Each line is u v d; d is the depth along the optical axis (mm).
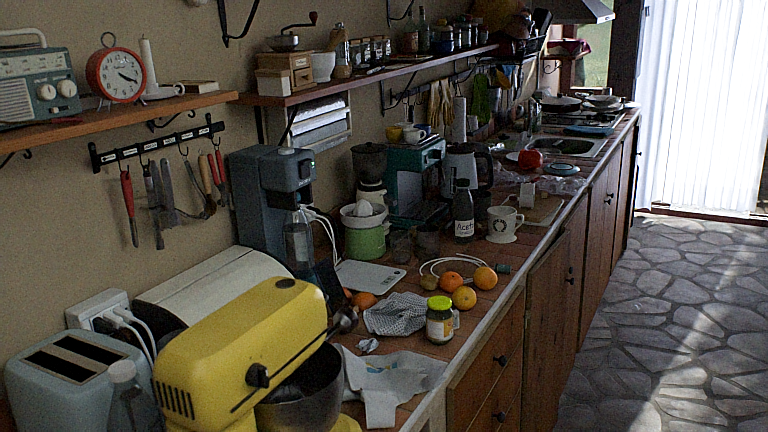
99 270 1303
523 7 2948
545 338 2083
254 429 886
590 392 2656
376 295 1676
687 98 4319
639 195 4666
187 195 1496
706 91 4208
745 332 3057
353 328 1466
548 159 2940
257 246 1613
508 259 1858
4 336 1138
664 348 2952
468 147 2329
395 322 1461
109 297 1282
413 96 2540
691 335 3050
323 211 2048
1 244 1112
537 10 3047
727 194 4390
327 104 1868
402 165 2025
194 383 783
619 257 3970
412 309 1502
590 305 3038
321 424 984
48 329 1216
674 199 4571
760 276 3624
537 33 3019
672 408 2531
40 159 1155
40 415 1037
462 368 1385
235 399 832
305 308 958
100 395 1006
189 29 1432
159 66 1371
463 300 1531
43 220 1177
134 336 1393
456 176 2304
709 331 3078
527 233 2056
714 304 3333
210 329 869
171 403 811
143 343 1237
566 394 2653
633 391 2651
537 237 2014
